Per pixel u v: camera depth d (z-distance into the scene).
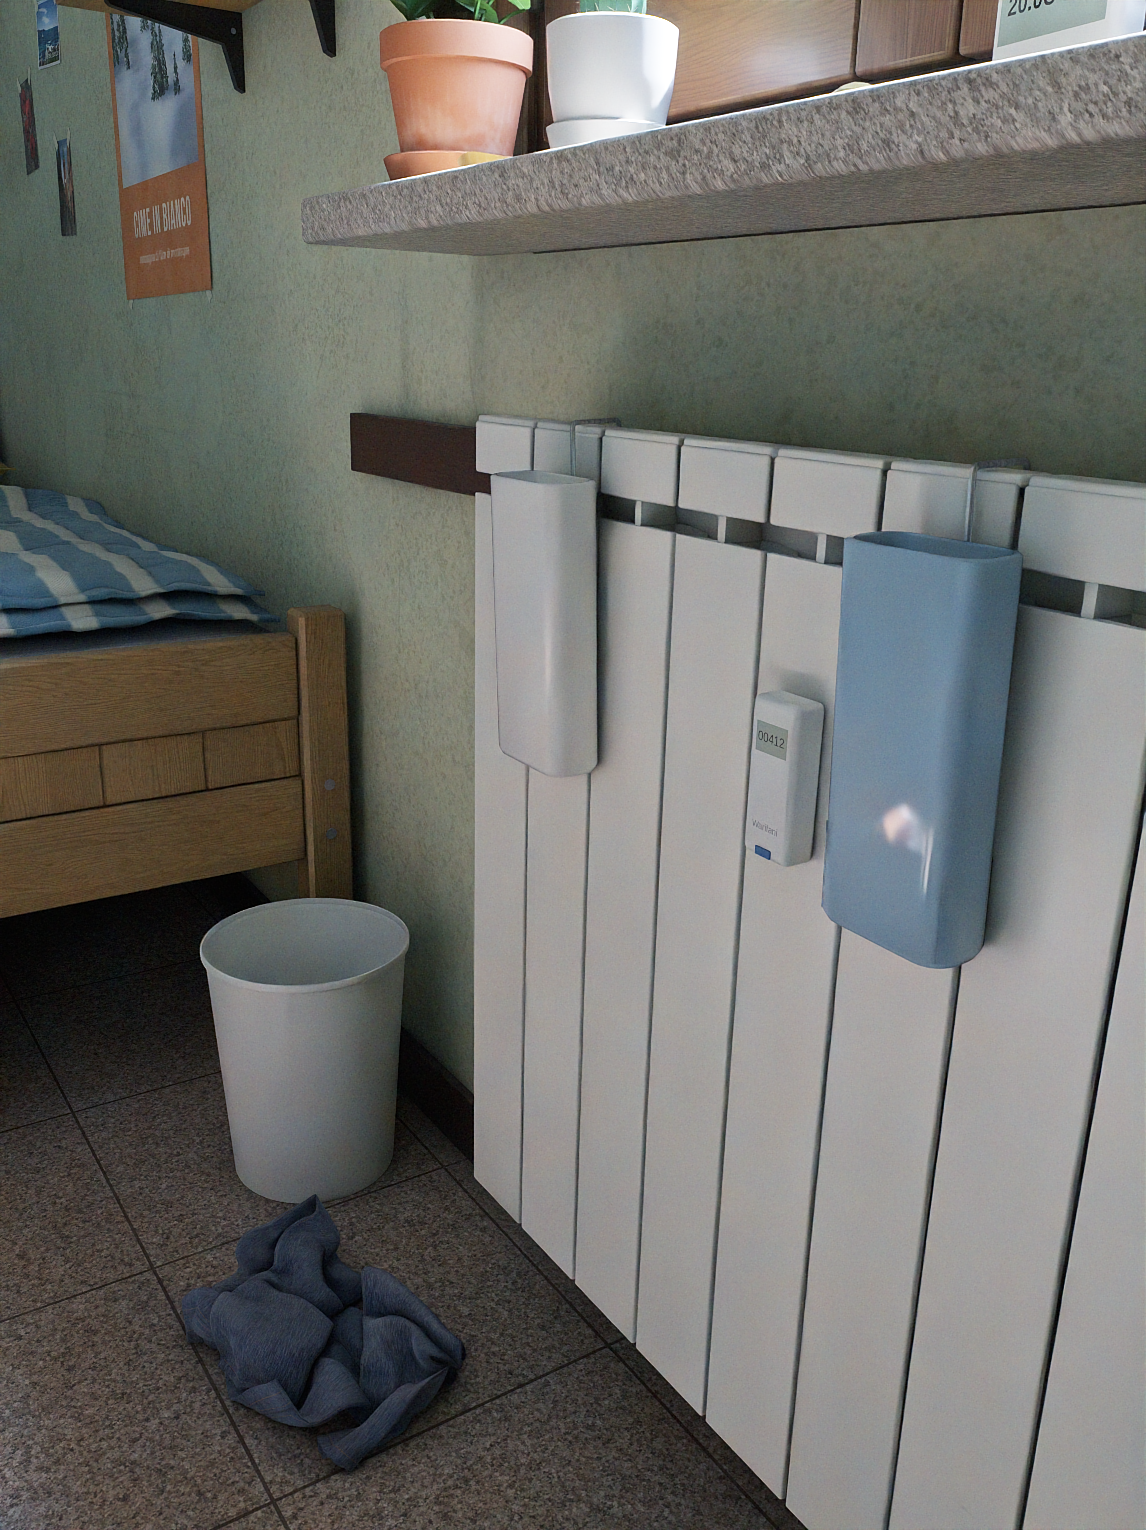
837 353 0.808
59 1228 1.290
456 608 1.274
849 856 0.622
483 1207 1.340
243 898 1.946
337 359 1.416
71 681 1.310
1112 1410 0.593
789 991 0.739
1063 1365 0.613
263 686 1.425
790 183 0.596
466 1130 1.408
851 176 0.567
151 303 1.925
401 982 1.340
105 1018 1.691
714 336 0.900
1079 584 0.576
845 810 0.618
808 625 0.682
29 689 1.290
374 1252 1.269
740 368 0.883
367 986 1.275
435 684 1.336
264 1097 1.292
